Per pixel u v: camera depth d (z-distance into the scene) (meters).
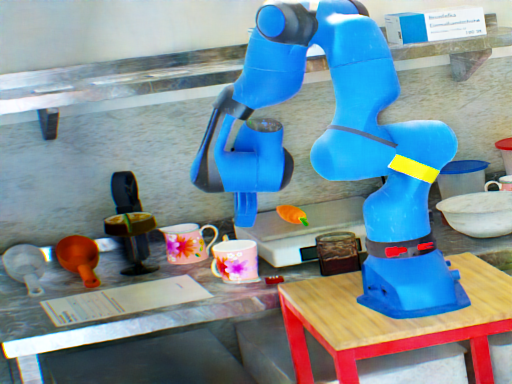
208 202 3.252
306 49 2.559
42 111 2.966
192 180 2.603
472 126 3.473
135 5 3.114
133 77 3.013
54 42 3.061
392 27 3.231
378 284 2.436
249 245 2.789
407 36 3.186
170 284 2.820
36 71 3.043
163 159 3.196
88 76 3.088
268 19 2.424
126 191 3.021
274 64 2.534
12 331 2.580
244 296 2.685
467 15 3.227
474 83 3.456
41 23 3.044
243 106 2.558
